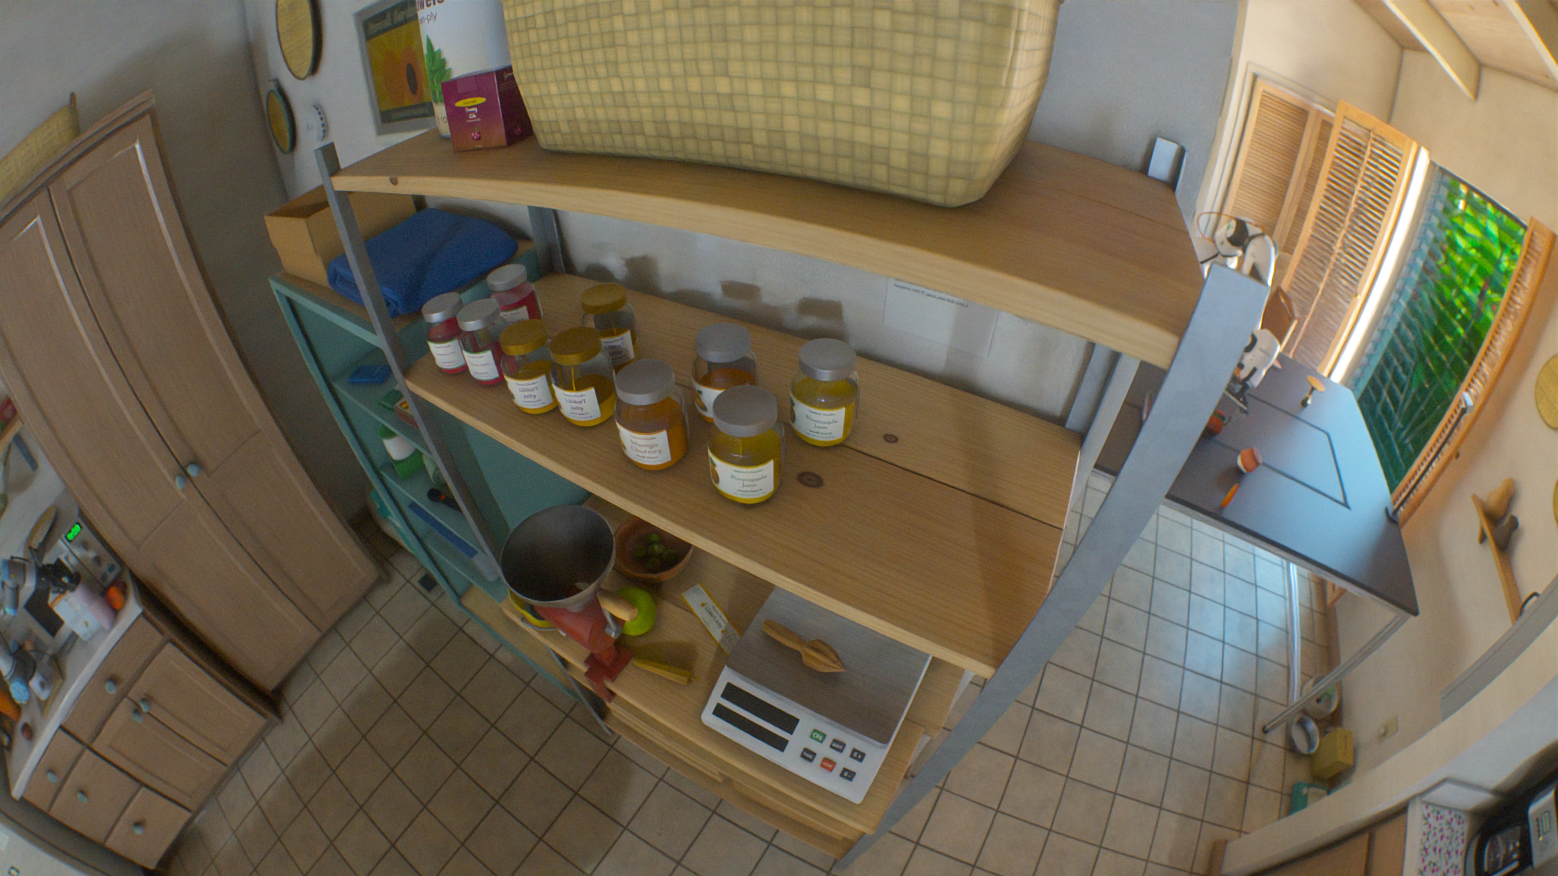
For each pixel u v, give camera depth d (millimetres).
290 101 1154
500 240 895
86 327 731
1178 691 1751
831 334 785
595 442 637
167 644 1085
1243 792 1398
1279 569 2095
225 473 1317
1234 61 2176
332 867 1250
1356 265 2125
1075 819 1473
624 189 332
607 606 765
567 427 656
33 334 553
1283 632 1849
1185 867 1260
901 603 486
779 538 540
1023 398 686
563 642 1030
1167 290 246
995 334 655
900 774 850
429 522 1602
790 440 636
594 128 371
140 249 839
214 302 1143
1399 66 1307
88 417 800
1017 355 655
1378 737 1134
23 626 690
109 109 692
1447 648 921
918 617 476
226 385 1258
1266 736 1532
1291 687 1483
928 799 1586
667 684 976
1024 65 238
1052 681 1853
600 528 830
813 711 829
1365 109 1669
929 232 277
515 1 309
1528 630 354
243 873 1105
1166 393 229
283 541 1595
